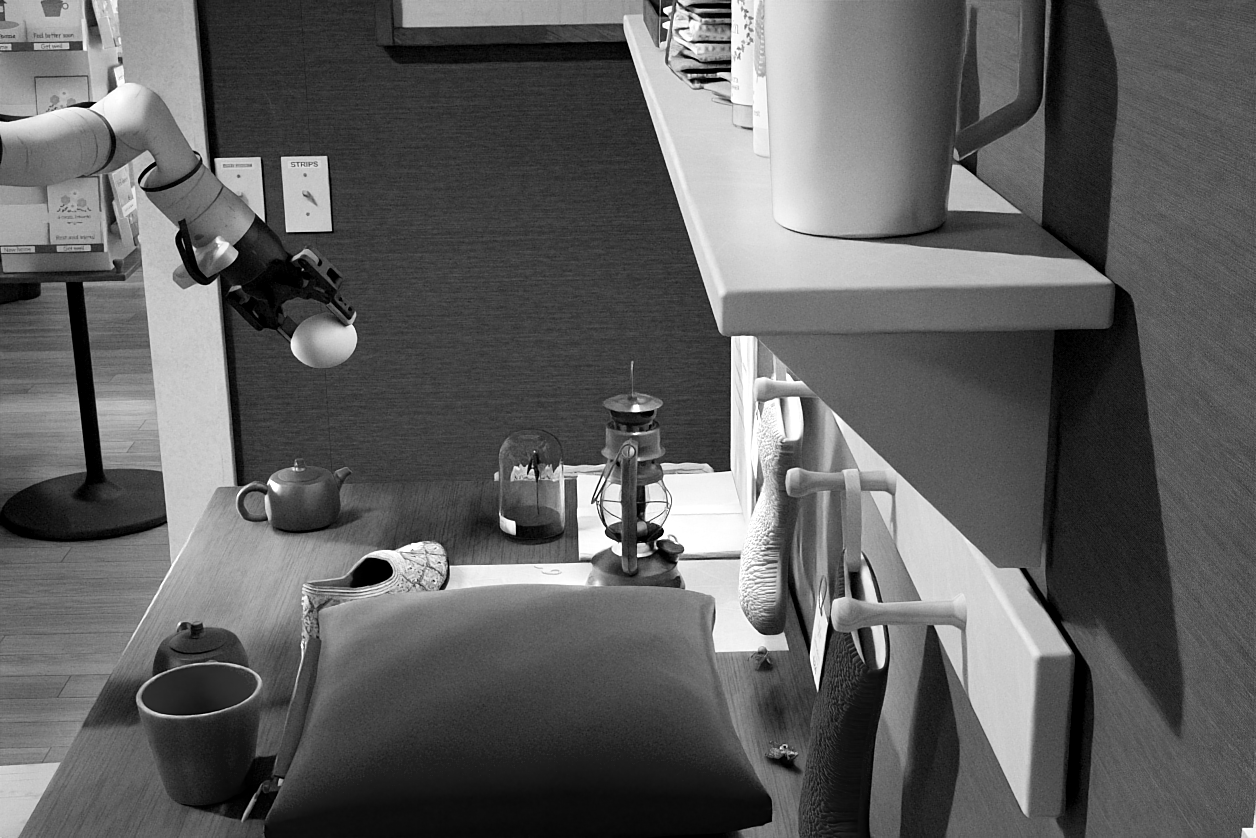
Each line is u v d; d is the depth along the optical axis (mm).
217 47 2554
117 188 4395
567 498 2259
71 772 1594
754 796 1395
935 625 1062
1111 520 792
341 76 2569
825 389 862
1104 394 798
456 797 1398
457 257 2653
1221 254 649
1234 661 645
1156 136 719
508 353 2699
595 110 2590
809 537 1859
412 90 2577
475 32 2523
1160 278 718
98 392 5829
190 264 1884
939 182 851
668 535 1980
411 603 1638
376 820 1398
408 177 2615
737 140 1154
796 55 830
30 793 1830
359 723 1447
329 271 1960
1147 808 749
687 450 2751
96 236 4366
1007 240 839
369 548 2106
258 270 1930
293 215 2625
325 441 2737
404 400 2719
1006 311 757
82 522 4585
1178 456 701
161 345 2668
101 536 4543
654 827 1415
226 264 1873
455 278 2663
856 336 854
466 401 2721
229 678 1585
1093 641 824
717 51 1416
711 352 2704
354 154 2604
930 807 1228
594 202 2631
